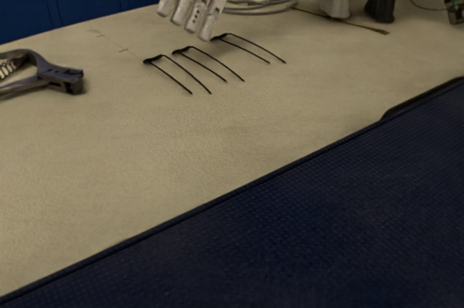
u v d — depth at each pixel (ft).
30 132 1.238
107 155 1.129
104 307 0.454
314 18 2.002
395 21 1.972
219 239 0.535
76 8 5.274
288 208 0.577
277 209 0.576
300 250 0.516
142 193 1.000
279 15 2.046
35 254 0.846
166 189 1.009
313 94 1.373
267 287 0.473
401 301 0.448
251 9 2.125
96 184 1.030
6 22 4.828
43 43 1.870
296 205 0.581
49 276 0.488
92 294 0.468
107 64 1.625
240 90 1.407
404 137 0.708
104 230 0.903
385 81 1.443
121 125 1.251
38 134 1.227
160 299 0.463
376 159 0.660
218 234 0.542
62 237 0.886
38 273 0.805
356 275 0.481
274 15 2.047
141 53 1.700
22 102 1.401
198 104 1.338
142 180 1.039
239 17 2.033
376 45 1.715
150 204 0.968
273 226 0.551
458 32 1.864
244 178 1.035
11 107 1.375
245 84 1.441
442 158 0.657
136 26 1.982
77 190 1.013
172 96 1.387
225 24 1.953
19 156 1.137
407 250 0.507
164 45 1.761
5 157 1.135
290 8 2.139
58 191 1.011
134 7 5.746
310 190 0.606
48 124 1.272
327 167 0.647
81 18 5.385
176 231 0.548
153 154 1.126
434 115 0.765
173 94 1.398
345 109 1.291
